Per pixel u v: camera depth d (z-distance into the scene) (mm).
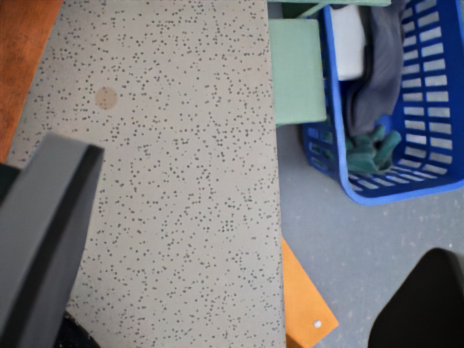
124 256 244
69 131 234
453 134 1149
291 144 1259
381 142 1276
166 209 250
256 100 261
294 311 1272
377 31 1117
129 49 240
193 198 253
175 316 253
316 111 999
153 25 243
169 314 252
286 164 1257
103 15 235
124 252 244
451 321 56
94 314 241
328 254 1306
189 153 252
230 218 260
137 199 245
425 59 1196
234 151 258
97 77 236
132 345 247
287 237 1268
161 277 250
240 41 256
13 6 191
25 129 227
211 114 254
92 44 235
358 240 1331
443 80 1396
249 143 261
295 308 1272
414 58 1229
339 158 998
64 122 233
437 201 1408
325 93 1065
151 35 243
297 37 980
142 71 243
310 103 994
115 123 240
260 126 262
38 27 196
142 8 241
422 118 1235
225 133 257
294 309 1272
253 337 267
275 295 269
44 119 230
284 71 975
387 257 1364
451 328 56
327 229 1301
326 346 1322
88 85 235
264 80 261
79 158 54
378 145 1293
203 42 251
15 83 194
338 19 1130
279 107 975
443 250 63
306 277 1277
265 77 261
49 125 231
